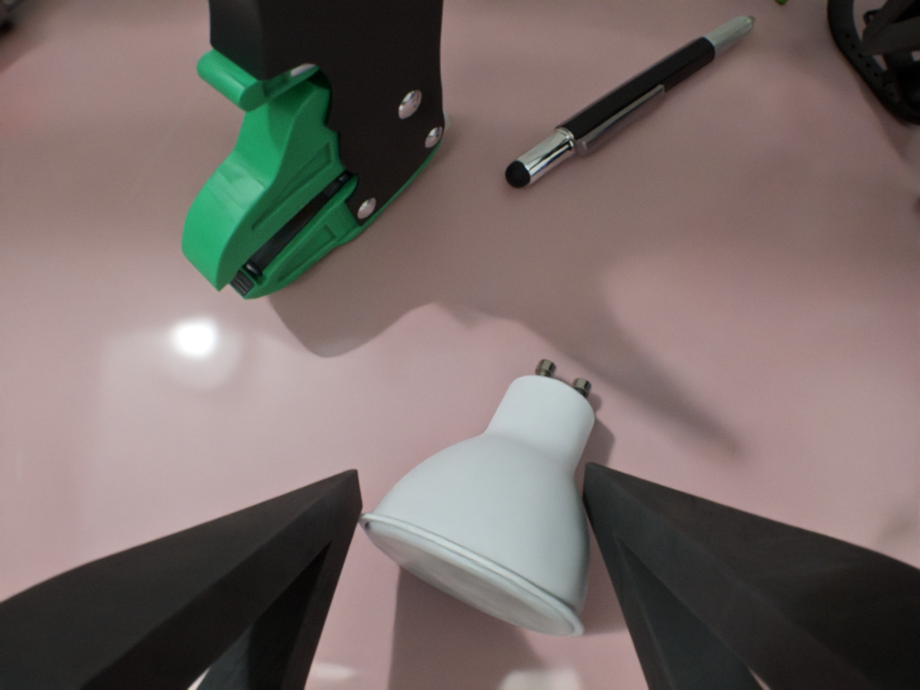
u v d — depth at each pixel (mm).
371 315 132
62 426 120
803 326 137
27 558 109
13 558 109
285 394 125
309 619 74
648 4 172
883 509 122
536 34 163
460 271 136
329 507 85
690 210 145
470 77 156
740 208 146
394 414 125
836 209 149
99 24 162
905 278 144
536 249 139
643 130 153
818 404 130
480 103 153
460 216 141
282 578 66
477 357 130
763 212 147
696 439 126
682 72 151
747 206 147
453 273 136
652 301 136
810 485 124
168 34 160
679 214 144
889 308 140
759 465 125
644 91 145
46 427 119
